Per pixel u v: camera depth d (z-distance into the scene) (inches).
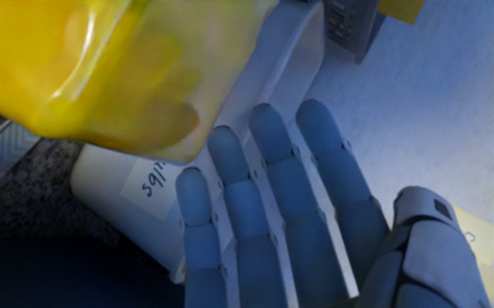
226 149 5.99
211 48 5.11
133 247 15.58
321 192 15.38
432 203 4.72
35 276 8.12
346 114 15.56
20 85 3.21
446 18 15.35
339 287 5.24
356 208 5.79
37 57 3.23
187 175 5.64
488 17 15.09
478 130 14.68
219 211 14.32
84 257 10.57
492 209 14.29
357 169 6.07
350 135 15.44
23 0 3.33
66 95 3.23
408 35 15.52
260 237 6.11
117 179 10.03
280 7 9.43
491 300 13.83
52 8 3.28
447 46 15.22
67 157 10.20
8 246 8.94
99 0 3.21
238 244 6.22
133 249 15.57
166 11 3.79
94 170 10.23
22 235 10.05
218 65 5.60
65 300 7.73
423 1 11.11
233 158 6.07
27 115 3.25
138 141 4.58
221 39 5.26
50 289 7.88
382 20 14.37
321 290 5.17
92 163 10.27
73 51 3.24
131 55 3.63
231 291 15.52
